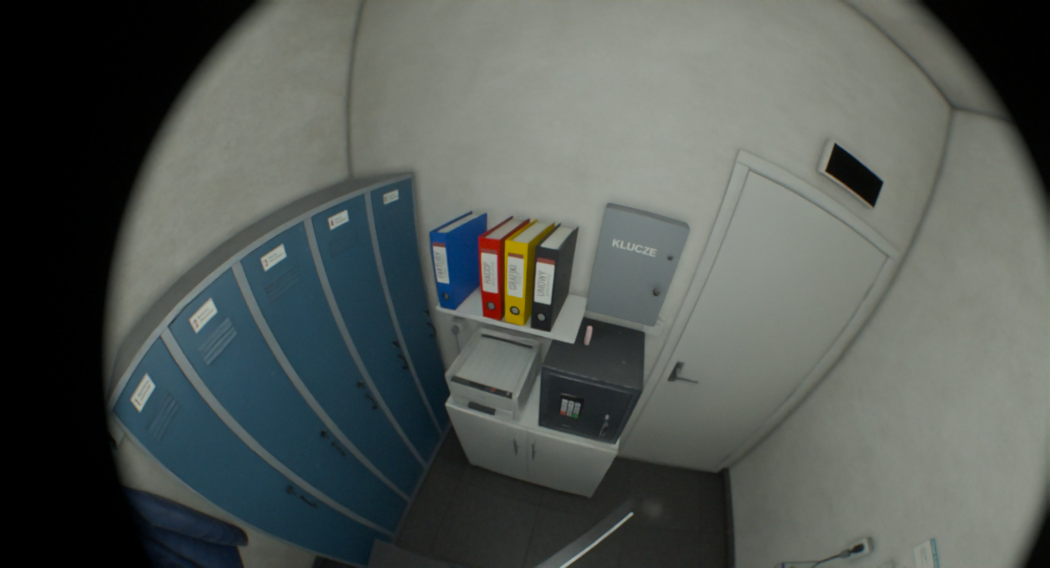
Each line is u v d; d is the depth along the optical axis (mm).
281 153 420
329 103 497
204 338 203
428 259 1185
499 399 1156
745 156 676
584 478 1499
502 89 647
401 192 859
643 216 840
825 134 518
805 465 1175
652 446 1919
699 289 1060
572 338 978
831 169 569
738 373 1328
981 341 251
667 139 716
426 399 1533
